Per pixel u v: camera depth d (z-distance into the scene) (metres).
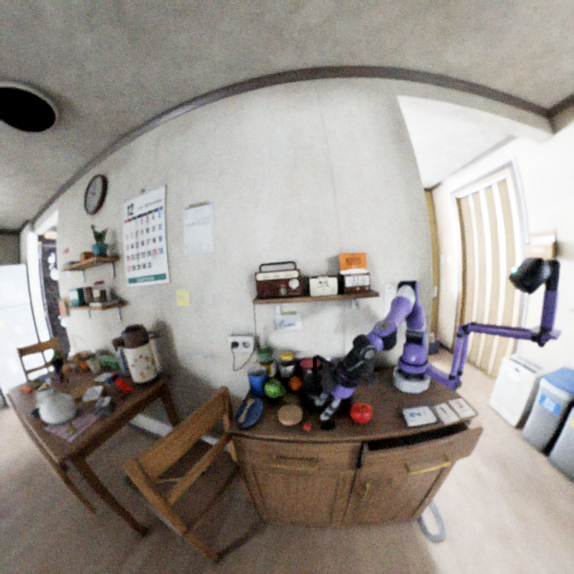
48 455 0.252
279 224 0.763
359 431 0.427
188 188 0.816
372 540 0.389
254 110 0.715
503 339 1.114
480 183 1.175
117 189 0.905
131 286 0.940
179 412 1.001
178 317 0.902
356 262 0.653
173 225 0.851
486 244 1.339
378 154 0.653
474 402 1.016
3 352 0.837
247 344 0.821
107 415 0.522
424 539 0.311
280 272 0.705
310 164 0.711
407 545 0.315
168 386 0.984
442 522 0.346
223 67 0.557
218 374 0.899
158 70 0.473
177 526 0.285
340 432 0.437
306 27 0.375
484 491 0.377
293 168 0.725
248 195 0.771
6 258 1.142
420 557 0.246
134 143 0.852
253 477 0.475
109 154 0.892
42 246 1.450
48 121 0.394
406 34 0.325
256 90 0.697
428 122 0.869
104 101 0.509
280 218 0.760
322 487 0.443
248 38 0.419
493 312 1.275
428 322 0.694
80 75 0.312
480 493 0.380
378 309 0.731
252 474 0.473
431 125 0.891
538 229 0.671
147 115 0.733
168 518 0.272
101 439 0.451
